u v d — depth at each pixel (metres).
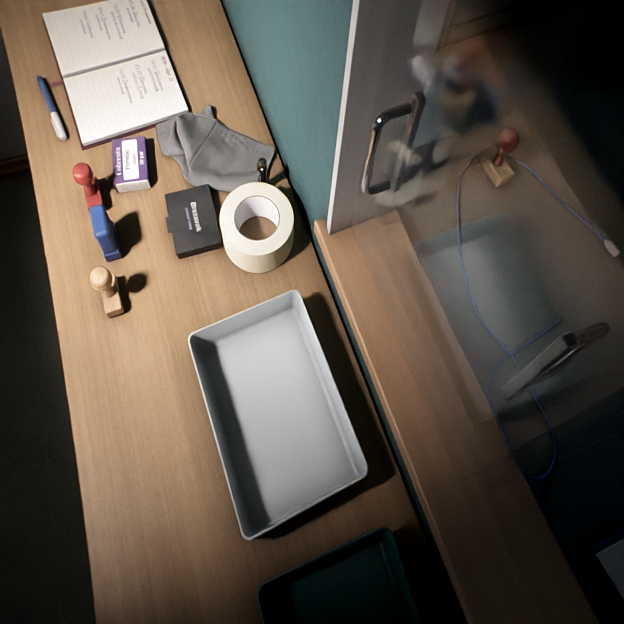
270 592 0.645
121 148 0.892
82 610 1.420
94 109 0.935
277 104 0.858
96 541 0.662
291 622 0.634
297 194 0.890
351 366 0.774
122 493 0.686
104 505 0.680
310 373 0.763
